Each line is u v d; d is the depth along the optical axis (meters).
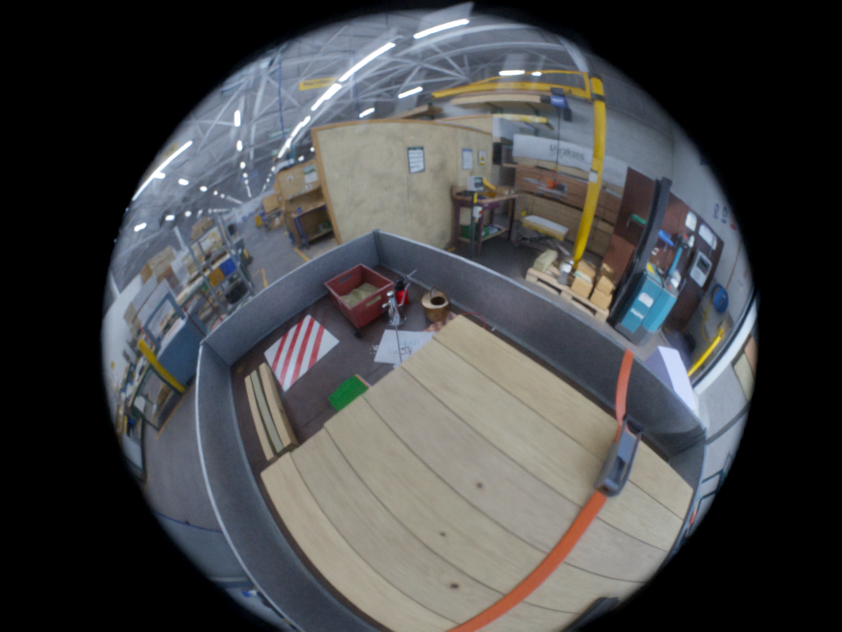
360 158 1.446
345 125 1.076
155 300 2.429
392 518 0.289
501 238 3.444
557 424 0.390
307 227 3.986
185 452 0.873
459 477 0.344
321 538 0.239
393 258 1.467
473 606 0.124
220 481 0.341
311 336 1.114
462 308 1.187
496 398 0.454
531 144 2.548
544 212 3.486
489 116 1.919
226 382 0.872
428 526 0.277
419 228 2.566
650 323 1.342
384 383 0.499
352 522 0.277
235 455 0.557
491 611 0.103
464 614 0.107
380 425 0.427
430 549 0.244
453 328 0.607
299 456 0.367
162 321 1.522
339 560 0.207
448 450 0.384
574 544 0.185
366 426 0.425
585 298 1.997
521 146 2.725
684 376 0.674
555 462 0.333
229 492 0.346
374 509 0.301
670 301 1.033
